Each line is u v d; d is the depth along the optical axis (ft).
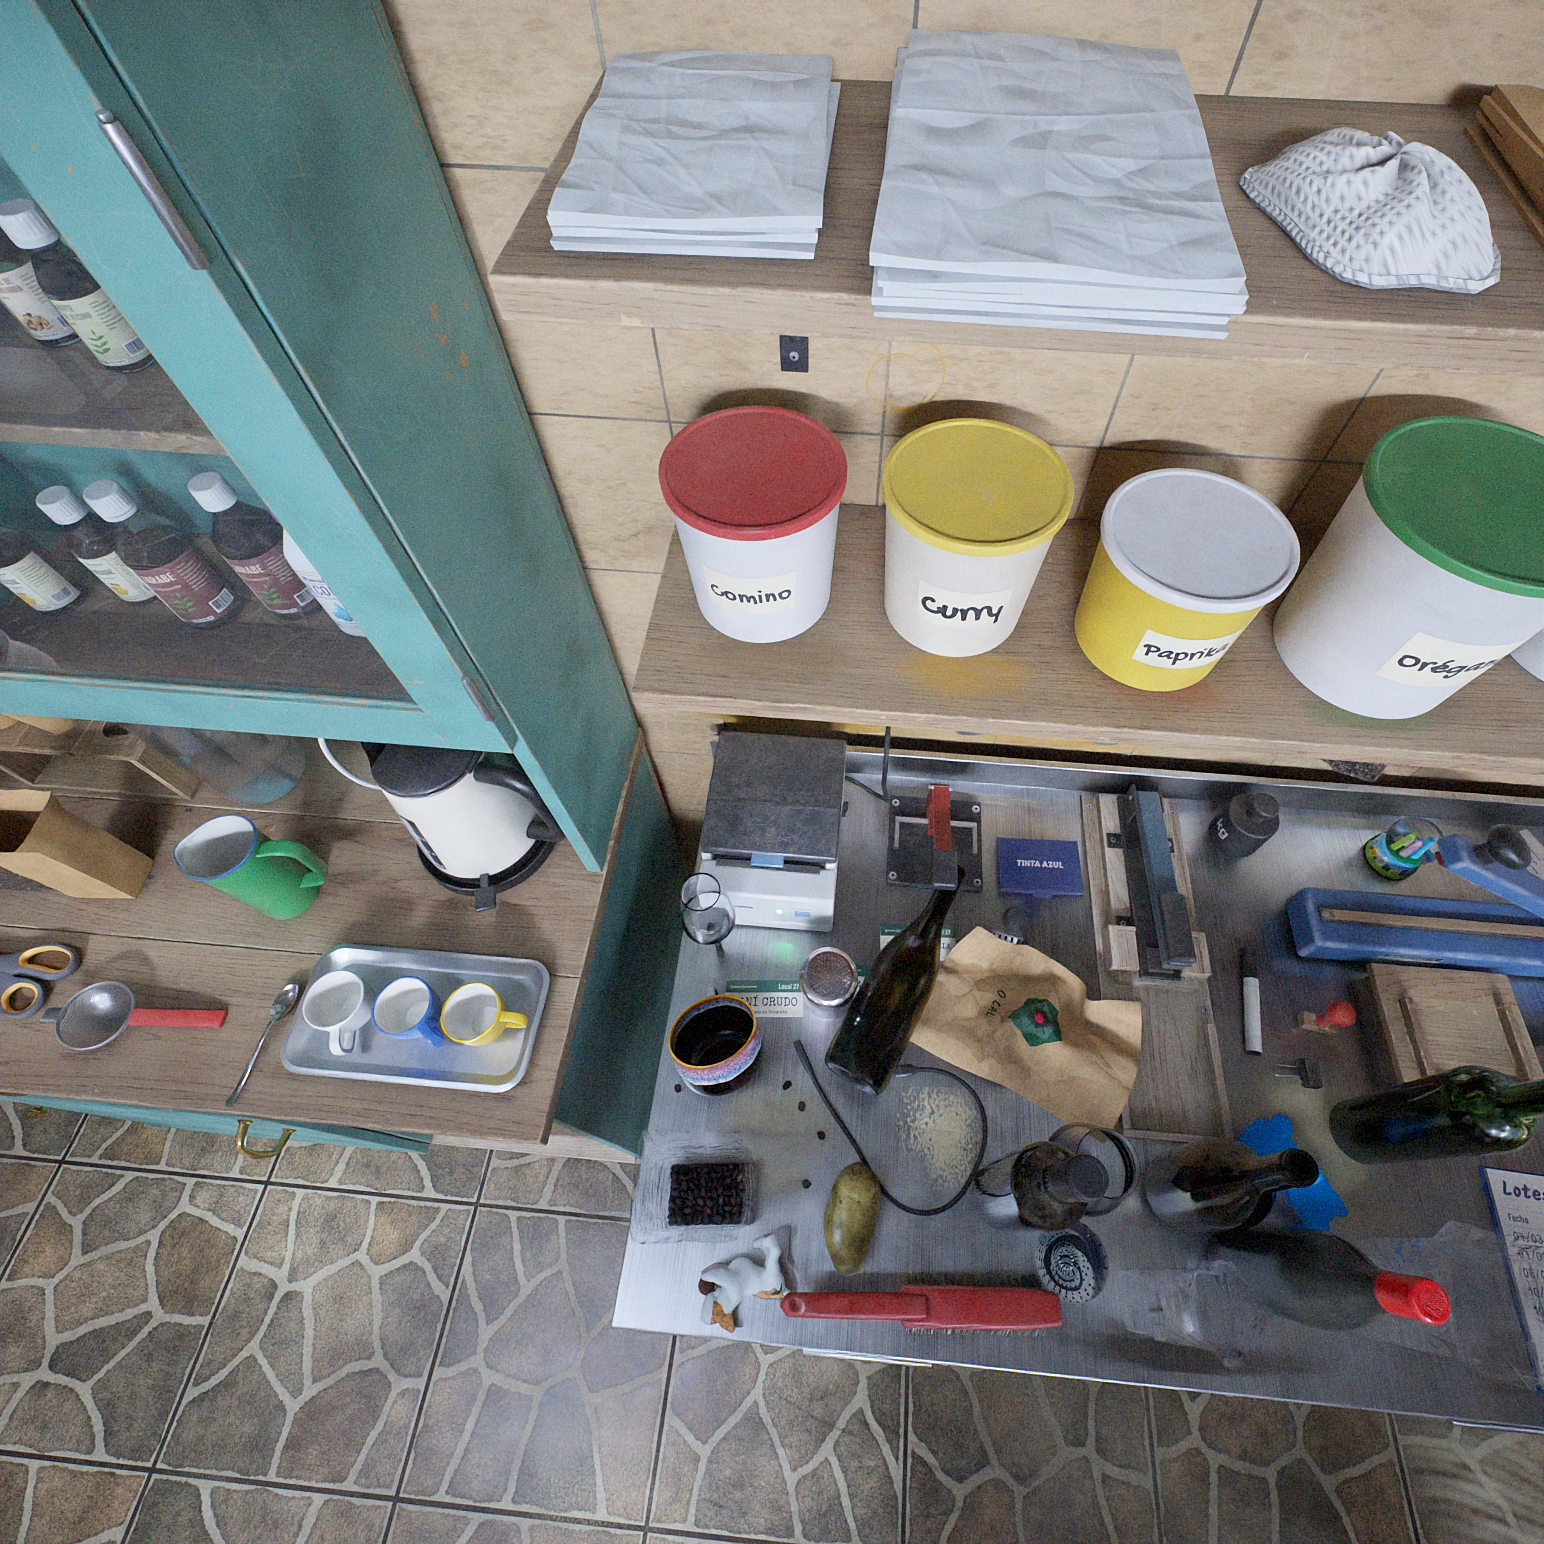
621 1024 3.873
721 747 3.350
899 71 1.493
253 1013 3.074
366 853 3.428
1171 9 1.507
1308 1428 4.694
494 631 2.224
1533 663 2.205
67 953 3.162
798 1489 4.552
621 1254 5.150
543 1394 4.777
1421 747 2.097
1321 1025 3.141
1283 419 2.203
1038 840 3.593
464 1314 4.983
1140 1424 4.703
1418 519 1.759
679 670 2.227
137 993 3.114
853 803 3.745
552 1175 5.388
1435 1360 2.643
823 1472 4.591
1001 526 1.885
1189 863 3.586
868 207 1.351
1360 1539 4.442
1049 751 3.759
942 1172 2.933
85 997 3.105
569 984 3.134
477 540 2.090
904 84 1.407
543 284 1.237
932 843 3.589
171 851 3.432
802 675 2.218
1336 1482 4.568
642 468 2.549
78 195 1.129
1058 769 3.629
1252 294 1.212
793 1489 4.552
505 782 2.854
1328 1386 2.607
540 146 1.799
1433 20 1.486
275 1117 2.889
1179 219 1.167
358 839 3.463
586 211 1.210
